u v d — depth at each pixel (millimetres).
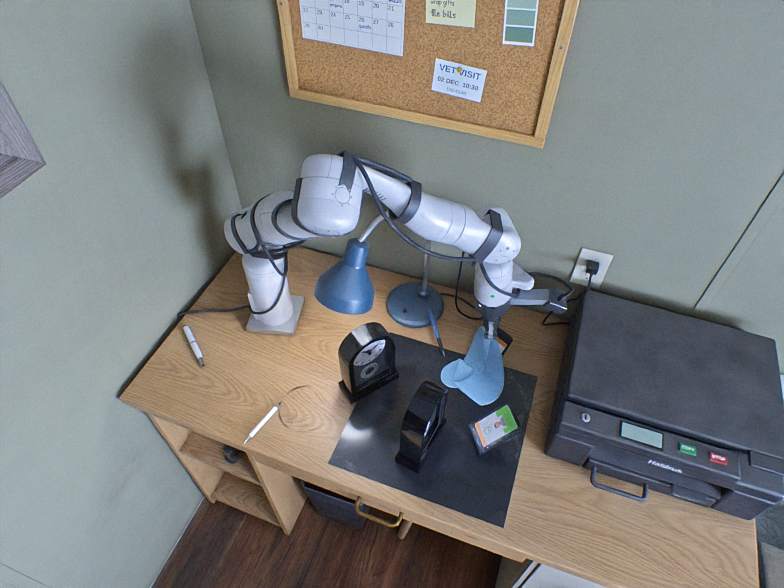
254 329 1314
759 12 764
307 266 1479
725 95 863
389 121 1137
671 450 964
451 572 1635
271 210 868
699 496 998
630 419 1023
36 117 844
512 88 979
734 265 1080
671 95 895
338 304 1009
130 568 1461
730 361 1080
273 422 1161
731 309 1165
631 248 1147
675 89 886
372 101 1106
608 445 997
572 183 1086
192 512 1730
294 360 1270
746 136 897
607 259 1184
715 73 845
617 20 843
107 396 1191
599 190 1075
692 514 1031
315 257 1503
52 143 886
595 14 849
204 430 1147
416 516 1049
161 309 1296
